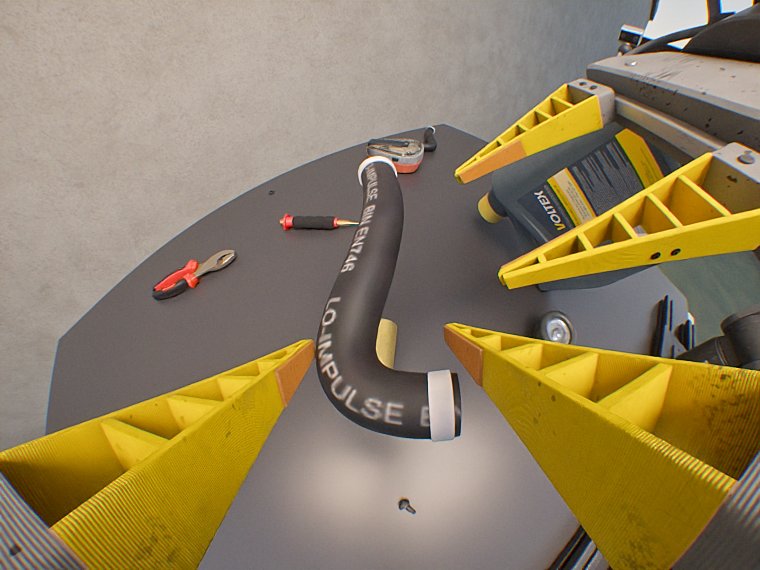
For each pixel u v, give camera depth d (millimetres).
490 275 346
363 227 119
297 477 198
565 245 61
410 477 200
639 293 311
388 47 470
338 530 162
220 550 125
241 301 329
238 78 339
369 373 78
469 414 237
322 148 621
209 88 313
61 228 220
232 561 120
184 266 349
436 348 286
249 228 423
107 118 197
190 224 498
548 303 314
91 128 182
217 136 407
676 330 250
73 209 228
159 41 174
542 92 1049
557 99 79
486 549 135
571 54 898
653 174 106
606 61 53
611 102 60
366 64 486
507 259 364
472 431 225
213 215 463
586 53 986
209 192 486
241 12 225
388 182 139
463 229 403
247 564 121
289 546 144
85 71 119
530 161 224
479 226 408
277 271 360
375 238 112
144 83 210
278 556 134
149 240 428
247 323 309
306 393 257
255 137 475
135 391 230
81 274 301
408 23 425
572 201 203
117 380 234
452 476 197
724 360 101
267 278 352
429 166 532
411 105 680
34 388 239
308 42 360
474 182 495
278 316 315
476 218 421
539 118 90
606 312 295
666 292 307
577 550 99
